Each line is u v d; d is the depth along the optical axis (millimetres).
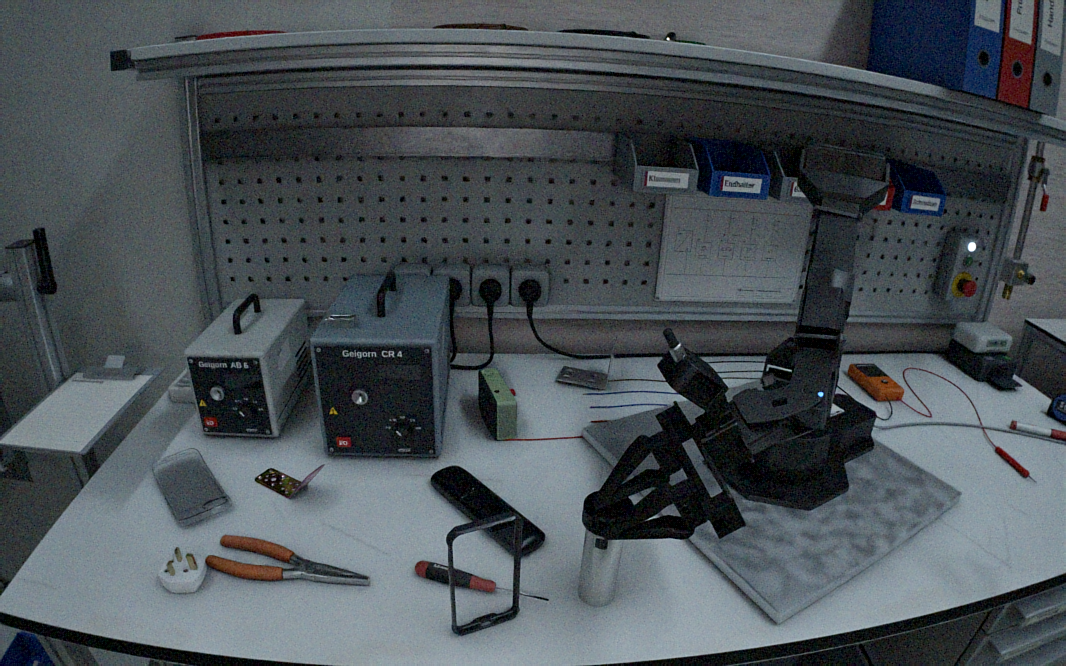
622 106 1009
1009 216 1139
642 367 1136
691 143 985
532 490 781
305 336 992
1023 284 1252
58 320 1107
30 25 860
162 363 1168
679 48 764
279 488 745
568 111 1007
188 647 497
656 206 1086
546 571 645
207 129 963
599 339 1220
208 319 1095
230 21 920
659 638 557
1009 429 928
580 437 903
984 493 758
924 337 1285
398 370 767
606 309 1162
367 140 995
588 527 558
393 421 797
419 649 535
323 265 1083
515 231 1086
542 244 1100
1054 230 1198
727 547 658
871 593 599
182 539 637
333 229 1058
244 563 601
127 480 723
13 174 972
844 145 1059
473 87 979
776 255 1136
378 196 1041
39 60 892
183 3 896
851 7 981
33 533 1340
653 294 1155
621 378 1091
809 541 662
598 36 752
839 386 1084
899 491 747
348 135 983
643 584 628
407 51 755
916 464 806
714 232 1108
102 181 1005
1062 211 1179
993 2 711
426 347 757
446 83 974
